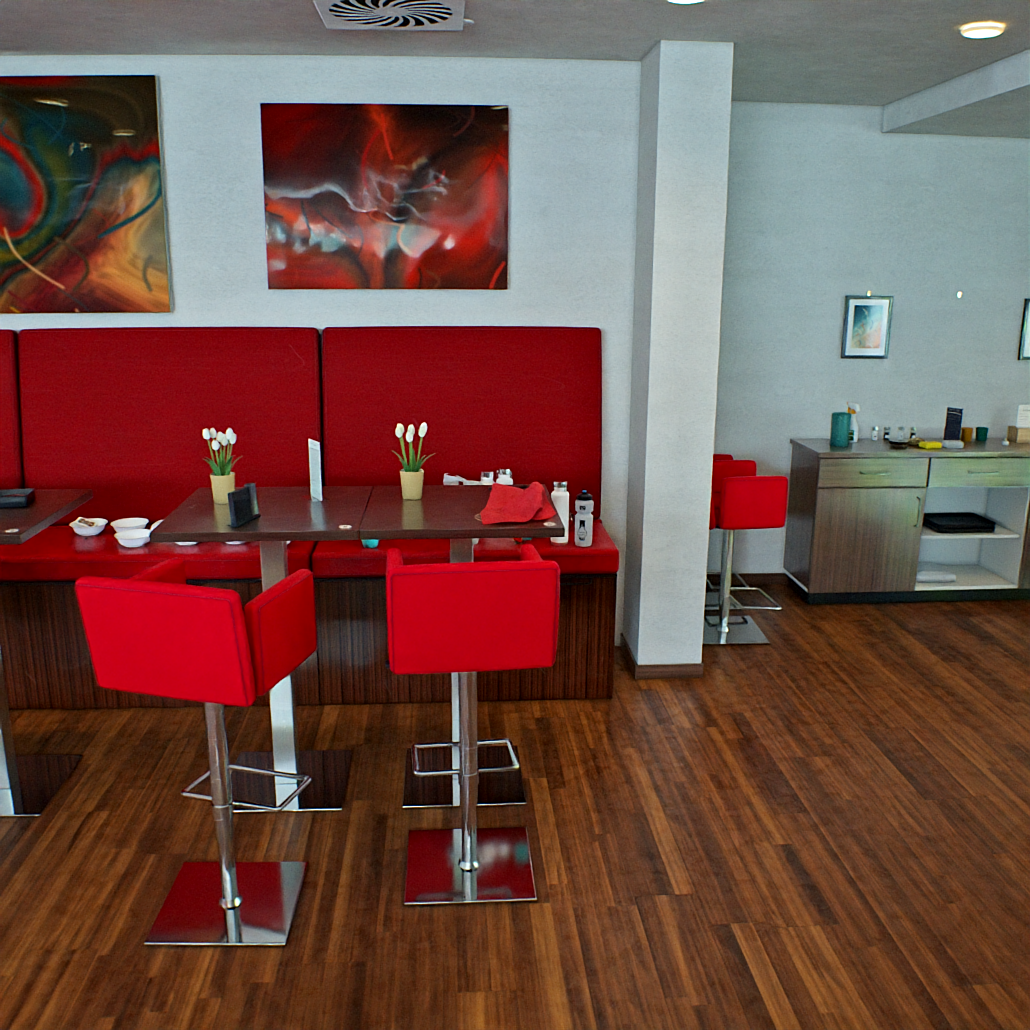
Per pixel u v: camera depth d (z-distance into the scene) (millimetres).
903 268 5512
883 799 3487
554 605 2672
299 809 3391
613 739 3945
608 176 4375
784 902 2911
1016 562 5555
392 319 4466
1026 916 2828
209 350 4338
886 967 2625
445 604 2620
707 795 3520
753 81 4677
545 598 2657
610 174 4373
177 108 4181
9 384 4296
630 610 4690
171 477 4384
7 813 3328
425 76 4219
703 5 3341
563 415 4476
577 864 3104
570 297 4496
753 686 4454
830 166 5347
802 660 4754
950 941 2726
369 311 4450
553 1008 2483
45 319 4359
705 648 4904
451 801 3453
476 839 3217
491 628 2667
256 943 2698
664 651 4516
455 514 3257
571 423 4483
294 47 4015
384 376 4402
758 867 3087
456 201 4307
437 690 4256
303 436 4408
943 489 5830
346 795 3507
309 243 4308
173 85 4157
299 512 3271
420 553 4028
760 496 4729
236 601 2360
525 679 4271
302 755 3772
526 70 4241
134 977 2570
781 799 3491
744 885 2995
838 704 4266
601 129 4323
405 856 3141
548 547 4097
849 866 3088
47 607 4047
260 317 4423
